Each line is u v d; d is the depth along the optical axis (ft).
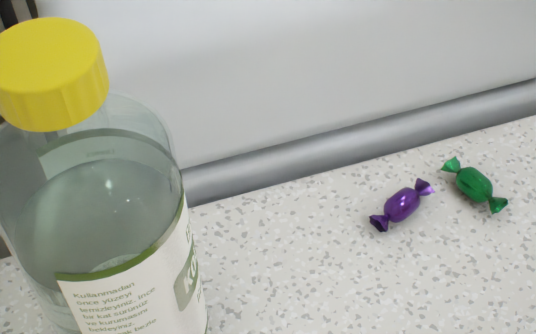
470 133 1.310
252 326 1.065
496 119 1.398
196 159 1.215
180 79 1.069
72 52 0.620
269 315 1.077
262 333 1.058
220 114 1.149
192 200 1.284
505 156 1.271
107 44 1.012
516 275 1.112
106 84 0.651
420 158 1.272
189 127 1.148
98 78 0.630
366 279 1.113
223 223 1.190
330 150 1.310
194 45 1.041
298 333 1.056
